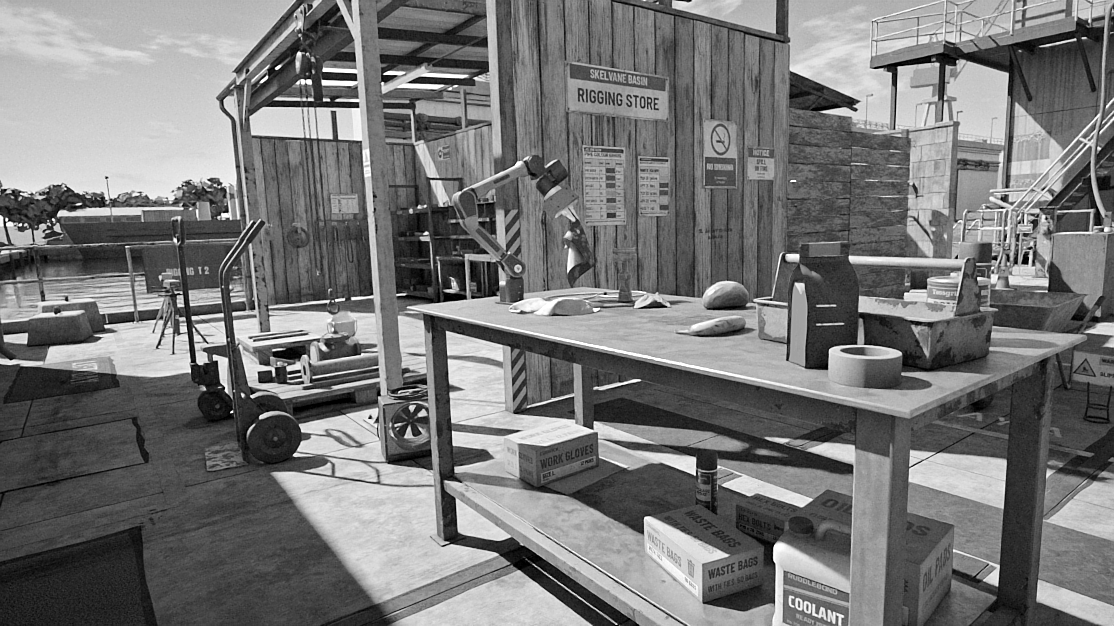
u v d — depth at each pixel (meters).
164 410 4.154
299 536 2.372
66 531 2.473
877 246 6.458
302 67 4.164
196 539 2.375
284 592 2.006
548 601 1.911
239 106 5.994
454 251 9.246
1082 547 2.108
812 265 1.130
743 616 1.414
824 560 1.224
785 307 1.332
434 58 7.596
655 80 4.252
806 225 5.660
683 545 1.535
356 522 2.470
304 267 9.811
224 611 1.916
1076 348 3.975
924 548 1.372
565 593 1.950
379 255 3.560
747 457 2.995
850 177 6.038
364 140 3.509
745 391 1.149
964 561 2.047
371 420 3.741
